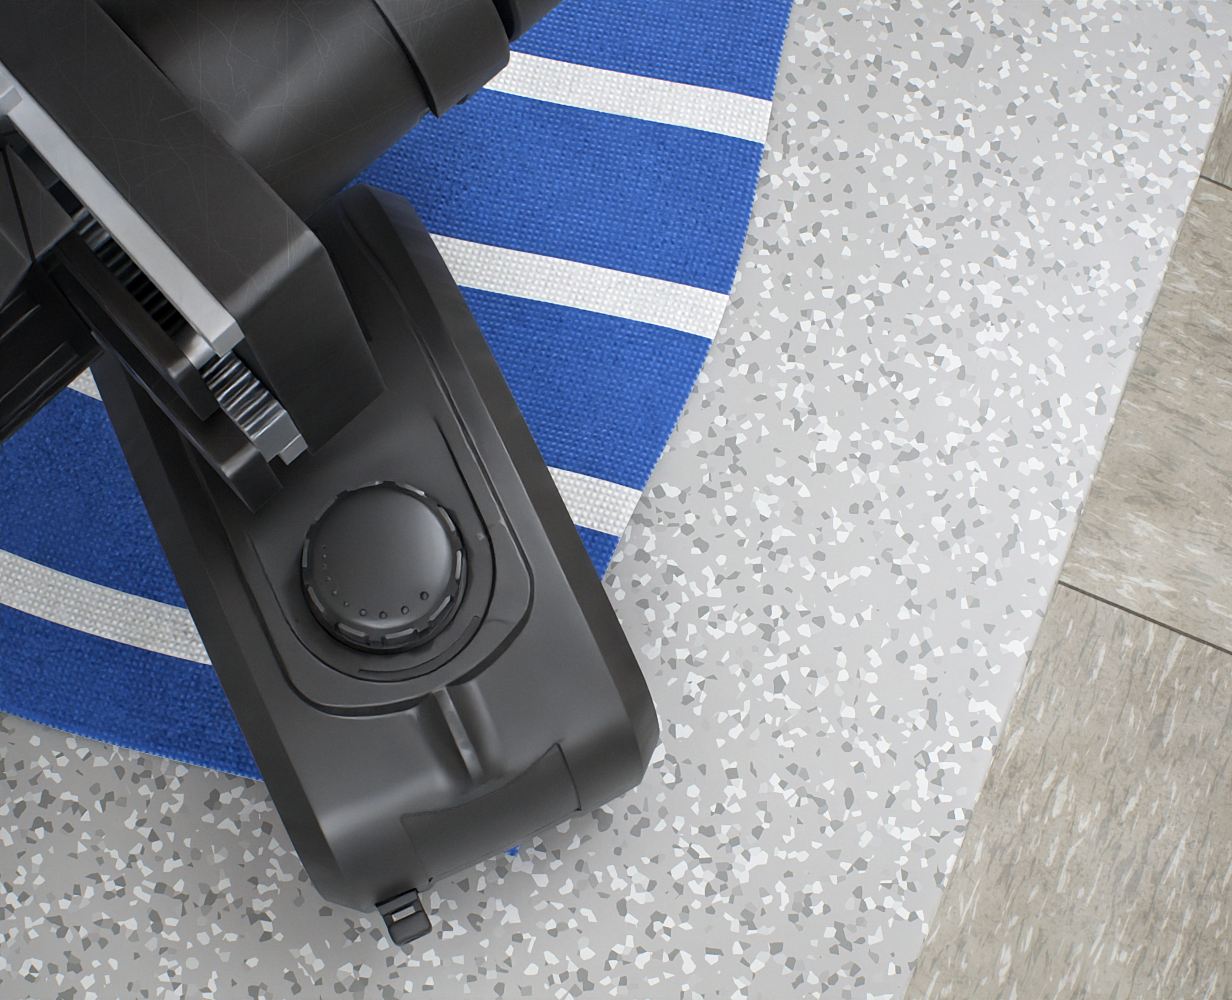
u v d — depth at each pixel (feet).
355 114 1.260
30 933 1.584
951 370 1.722
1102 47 1.802
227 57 1.215
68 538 1.660
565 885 1.607
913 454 1.702
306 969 1.584
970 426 1.710
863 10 1.803
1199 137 1.783
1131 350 1.731
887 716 1.648
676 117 1.767
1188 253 4.996
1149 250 1.755
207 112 1.214
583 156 1.756
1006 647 1.665
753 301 1.731
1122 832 4.639
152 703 1.627
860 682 1.654
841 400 1.712
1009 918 4.584
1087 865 4.618
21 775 1.614
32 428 1.682
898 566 1.679
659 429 1.696
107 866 1.599
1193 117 1.788
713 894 1.609
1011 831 4.633
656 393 1.703
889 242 1.748
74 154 1.182
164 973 1.580
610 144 1.760
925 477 1.698
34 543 1.658
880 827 1.626
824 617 1.666
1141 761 4.681
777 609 1.667
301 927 1.592
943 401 1.715
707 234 1.739
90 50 1.197
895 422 1.709
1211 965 4.569
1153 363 4.922
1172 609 4.772
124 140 1.181
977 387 1.719
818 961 1.598
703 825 1.622
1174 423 4.886
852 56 1.791
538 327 1.716
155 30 1.213
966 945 4.567
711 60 1.781
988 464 1.702
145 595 1.650
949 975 4.549
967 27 1.802
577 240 1.736
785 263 1.741
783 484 1.693
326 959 1.587
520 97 1.768
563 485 1.678
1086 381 1.723
